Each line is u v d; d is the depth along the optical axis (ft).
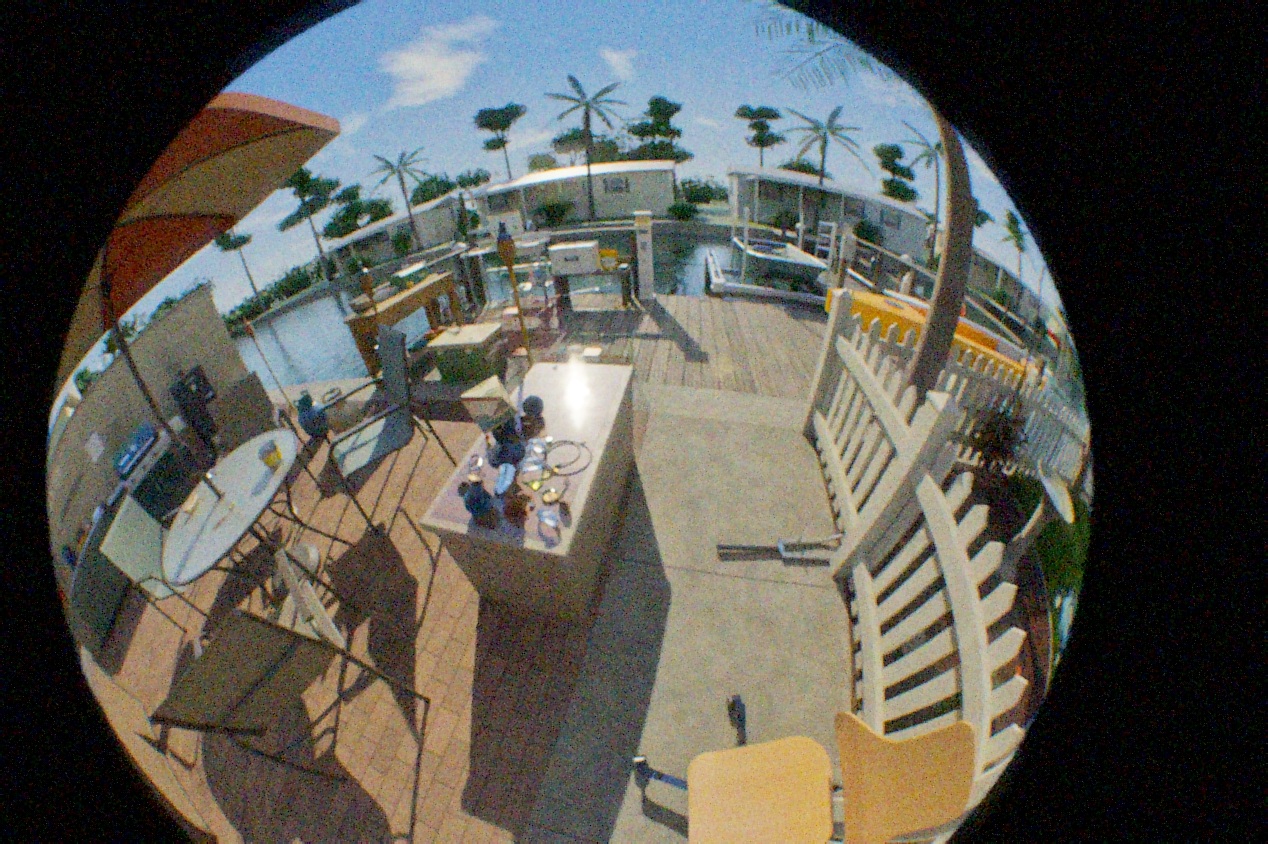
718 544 5.051
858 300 5.211
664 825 2.585
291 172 3.191
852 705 3.005
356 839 2.397
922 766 0.817
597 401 4.982
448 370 10.112
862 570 3.586
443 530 3.669
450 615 4.912
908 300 4.223
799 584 4.431
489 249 13.271
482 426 3.775
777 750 2.008
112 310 1.356
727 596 4.555
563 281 14.387
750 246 19.060
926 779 0.724
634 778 3.066
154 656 3.945
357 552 5.983
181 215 2.252
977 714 0.904
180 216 2.236
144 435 5.975
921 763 0.838
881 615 3.016
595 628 4.543
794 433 6.746
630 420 5.957
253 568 5.924
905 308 4.964
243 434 6.623
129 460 5.377
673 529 5.525
